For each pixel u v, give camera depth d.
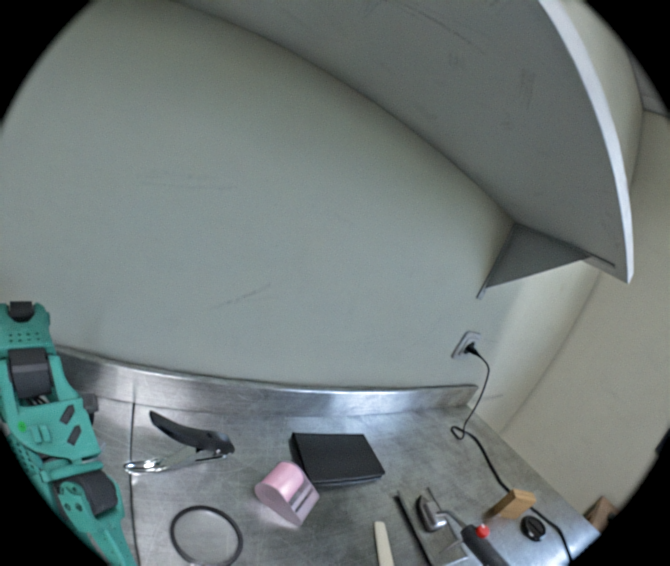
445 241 0.510
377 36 0.190
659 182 0.845
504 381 0.976
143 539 0.180
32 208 0.216
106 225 0.273
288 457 0.405
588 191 0.241
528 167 0.290
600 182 0.207
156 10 0.193
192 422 0.381
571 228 0.385
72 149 0.219
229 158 0.308
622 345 0.945
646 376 0.790
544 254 0.520
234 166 0.315
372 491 0.398
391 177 0.409
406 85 0.259
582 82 0.115
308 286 0.426
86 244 0.268
